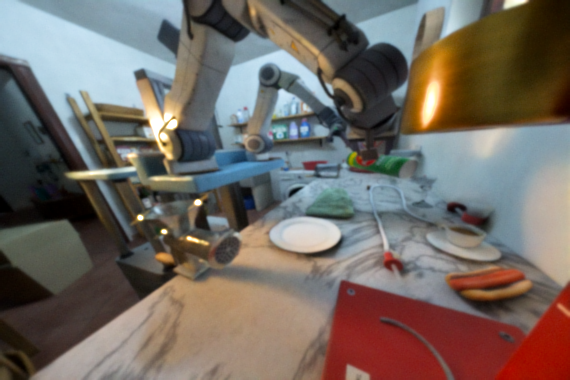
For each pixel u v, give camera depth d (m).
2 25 1.152
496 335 0.198
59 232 1.266
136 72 0.473
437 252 0.368
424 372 0.170
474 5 0.738
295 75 0.586
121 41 1.665
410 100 0.089
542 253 0.305
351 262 0.353
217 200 2.566
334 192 0.749
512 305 0.244
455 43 0.066
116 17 1.380
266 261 0.372
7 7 1.163
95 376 0.192
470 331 0.203
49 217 2.634
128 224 1.854
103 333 0.239
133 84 1.807
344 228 0.499
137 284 0.769
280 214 0.635
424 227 0.477
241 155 0.788
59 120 1.384
